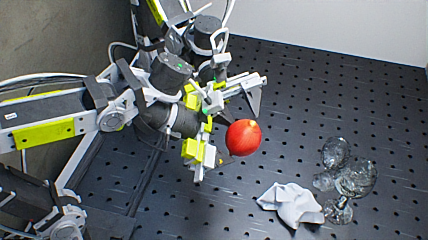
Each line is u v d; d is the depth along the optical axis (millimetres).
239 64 1387
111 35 1956
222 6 1440
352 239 949
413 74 1384
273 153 1120
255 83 830
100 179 1052
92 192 1012
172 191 1022
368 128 1200
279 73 1366
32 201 663
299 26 1419
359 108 1258
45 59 1454
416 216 998
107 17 1875
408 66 1414
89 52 1770
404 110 1259
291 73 1364
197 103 771
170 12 939
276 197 963
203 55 887
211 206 1009
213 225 961
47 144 1581
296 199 982
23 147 574
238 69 1368
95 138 1108
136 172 1059
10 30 1240
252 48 1453
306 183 1054
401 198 1033
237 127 760
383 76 1371
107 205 988
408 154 1135
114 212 975
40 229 710
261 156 1111
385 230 968
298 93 1295
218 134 1161
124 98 609
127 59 2218
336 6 1332
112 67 648
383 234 961
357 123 1212
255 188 1038
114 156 1093
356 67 1399
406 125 1214
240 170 1076
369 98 1291
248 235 959
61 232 745
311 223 974
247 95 823
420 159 1124
